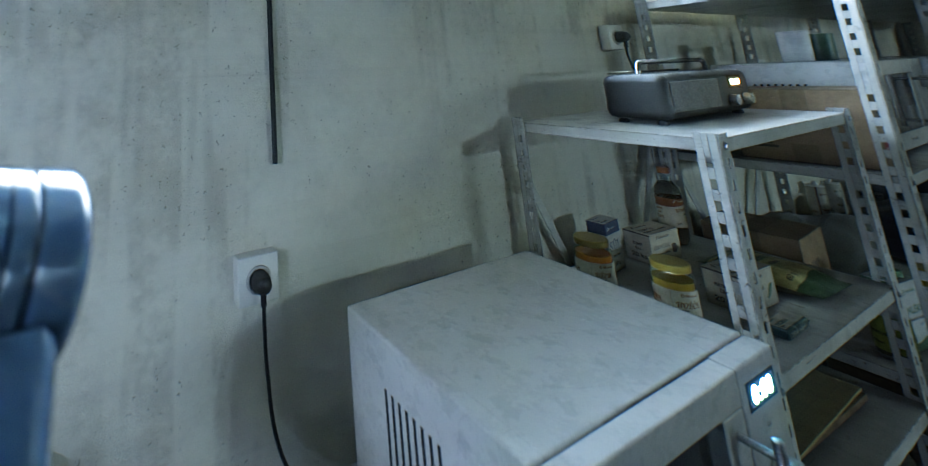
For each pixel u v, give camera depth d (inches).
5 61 28.02
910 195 38.28
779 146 46.97
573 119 44.02
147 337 28.44
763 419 22.27
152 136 30.90
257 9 36.22
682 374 22.11
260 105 34.74
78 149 28.81
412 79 41.70
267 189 33.68
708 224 52.14
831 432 33.98
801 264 38.95
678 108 37.08
